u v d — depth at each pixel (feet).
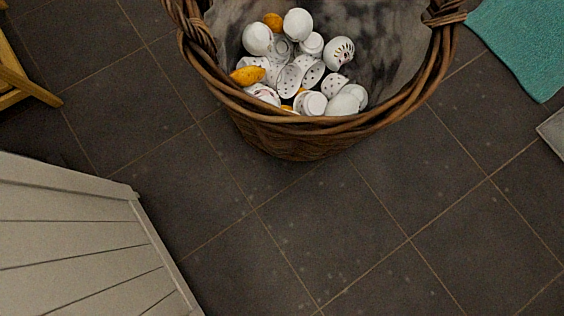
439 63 1.766
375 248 2.745
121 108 2.980
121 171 2.833
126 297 1.547
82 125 2.926
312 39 2.808
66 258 1.325
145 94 3.024
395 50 2.338
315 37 2.814
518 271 2.740
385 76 2.470
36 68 3.051
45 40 3.129
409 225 2.805
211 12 1.858
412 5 2.056
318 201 2.829
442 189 2.897
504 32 3.313
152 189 2.803
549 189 2.933
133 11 3.246
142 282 1.786
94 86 3.026
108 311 1.356
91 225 1.656
